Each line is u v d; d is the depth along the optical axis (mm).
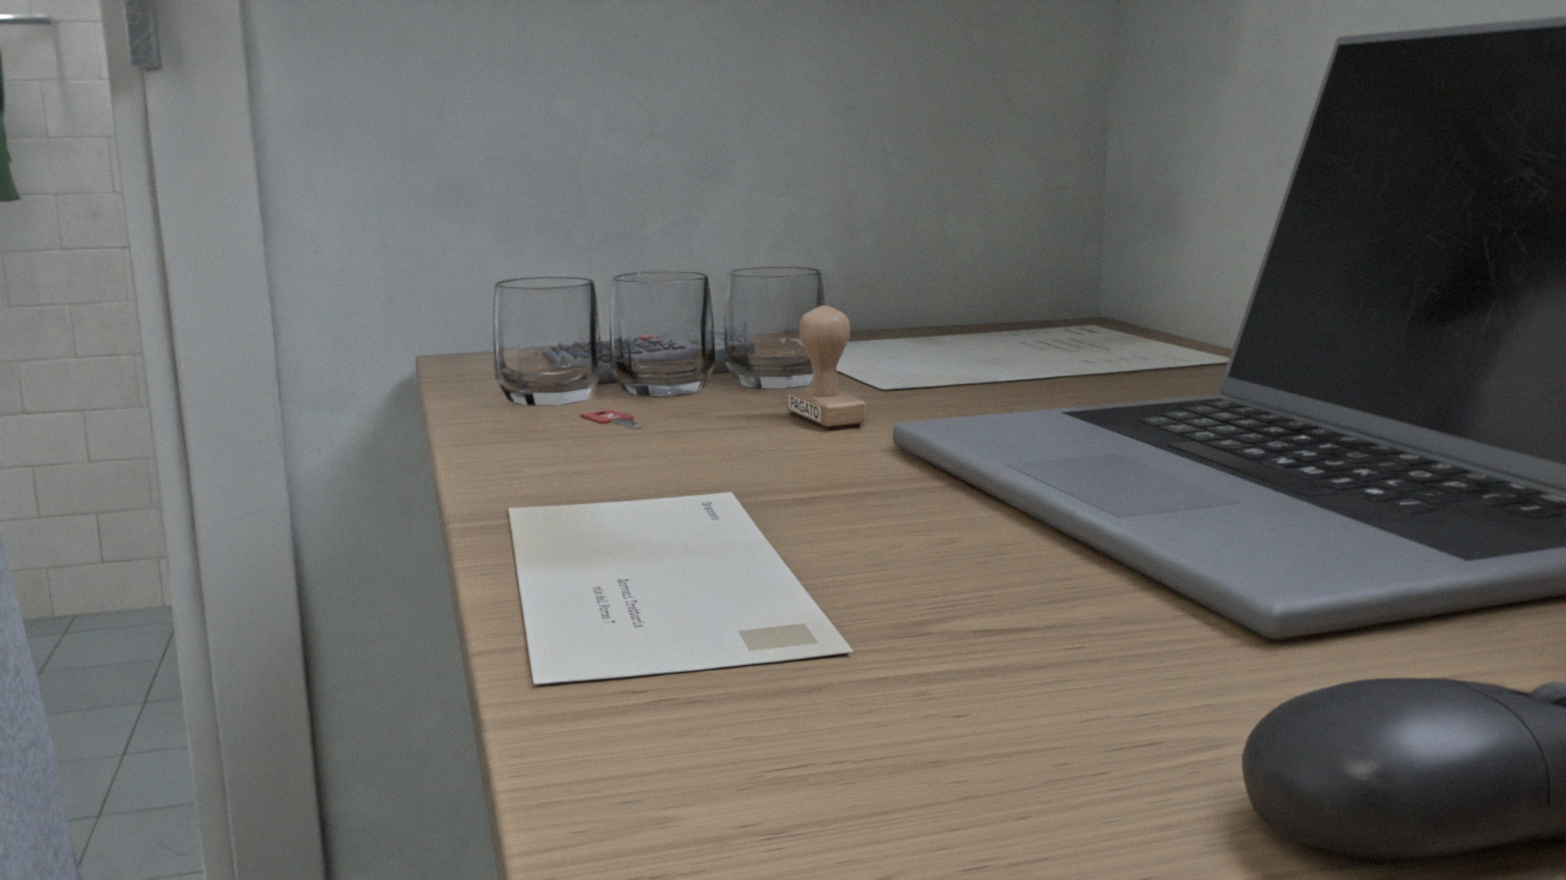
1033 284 1285
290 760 1175
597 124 1142
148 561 2698
